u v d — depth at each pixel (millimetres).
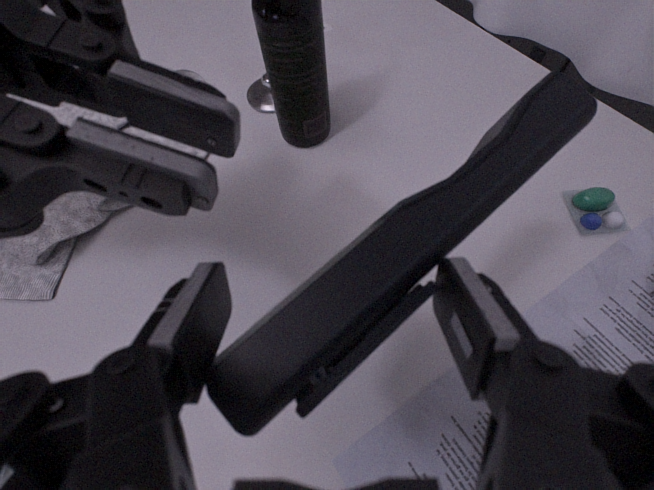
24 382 65
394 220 104
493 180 111
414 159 361
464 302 87
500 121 128
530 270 296
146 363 68
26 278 320
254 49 470
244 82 440
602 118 368
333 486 235
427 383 260
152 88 99
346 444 246
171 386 75
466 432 244
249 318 294
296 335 94
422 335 277
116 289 317
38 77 106
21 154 87
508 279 293
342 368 100
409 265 102
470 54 432
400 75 424
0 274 324
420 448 241
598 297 281
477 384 81
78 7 104
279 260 318
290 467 242
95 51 97
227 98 428
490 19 441
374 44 456
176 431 75
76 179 95
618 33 349
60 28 97
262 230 335
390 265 101
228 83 441
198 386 86
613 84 376
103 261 332
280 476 240
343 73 434
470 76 414
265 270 314
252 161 377
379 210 335
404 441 244
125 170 92
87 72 100
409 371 265
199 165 94
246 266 318
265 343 93
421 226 105
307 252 320
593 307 277
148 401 60
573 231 310
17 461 63
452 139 370
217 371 90
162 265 325
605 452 65
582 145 353
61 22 98
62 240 318
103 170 91
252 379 91
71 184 97
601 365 257
